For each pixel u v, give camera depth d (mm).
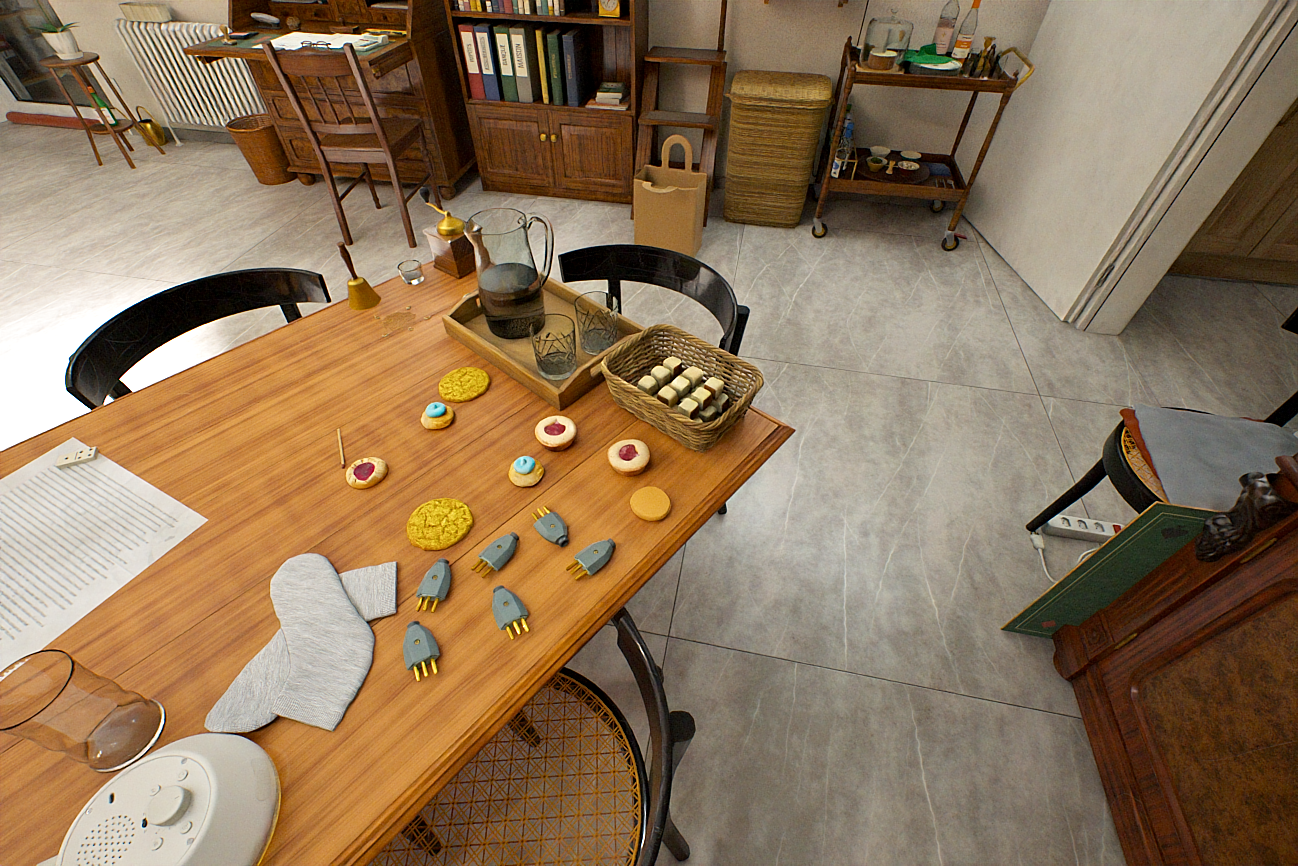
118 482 843
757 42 2809
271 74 2904
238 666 658
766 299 2545
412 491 835
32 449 887
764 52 2832
